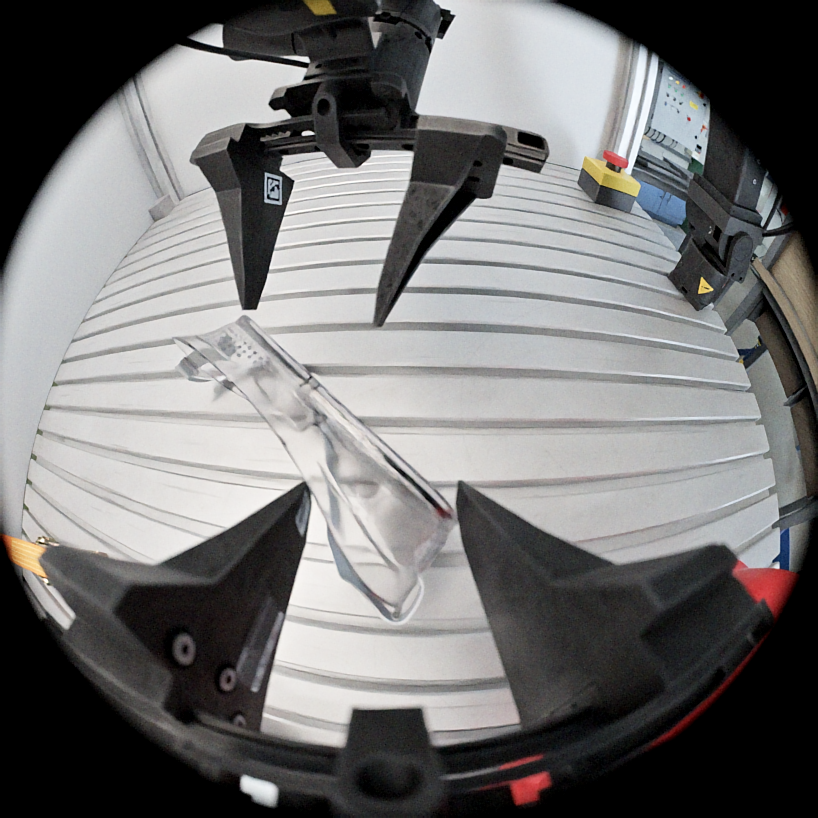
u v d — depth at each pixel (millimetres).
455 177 84
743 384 181
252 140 89
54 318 208
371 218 283
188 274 267
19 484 137
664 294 239
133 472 166
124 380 221
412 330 224
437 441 173
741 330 1342
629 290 229
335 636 126
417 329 221
